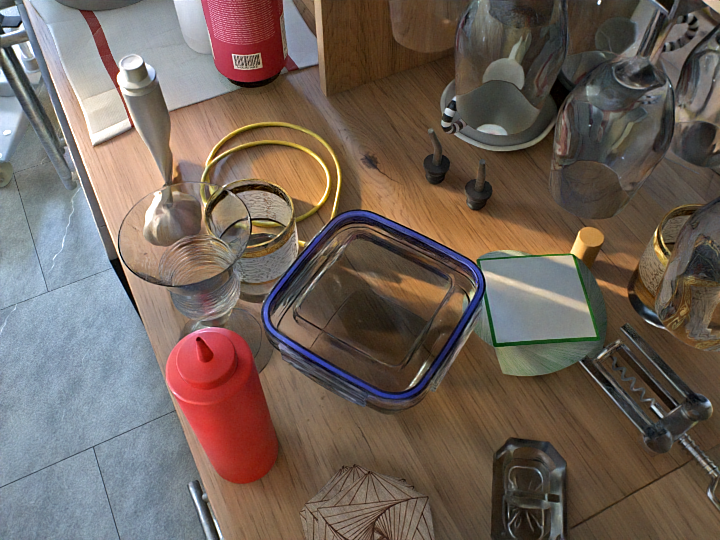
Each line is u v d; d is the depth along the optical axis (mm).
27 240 1816
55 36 868
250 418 462
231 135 765
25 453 1489
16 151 1999
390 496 531
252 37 736
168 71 830
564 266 611
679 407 563
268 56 765
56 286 1734
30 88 1193
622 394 569
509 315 582
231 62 765
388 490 533
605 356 604
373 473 541
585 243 628
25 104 1102
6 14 2366
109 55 847
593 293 611
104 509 1421
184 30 821
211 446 482
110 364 1609
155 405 1551
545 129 752
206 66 835
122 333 1656
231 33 731
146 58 844
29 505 1427
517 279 602
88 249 1799
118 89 812
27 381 1586
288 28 876
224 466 515
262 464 532
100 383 1582
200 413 430
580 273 607
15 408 1548
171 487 1446
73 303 1705
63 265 1770
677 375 573
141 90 620
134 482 1453
